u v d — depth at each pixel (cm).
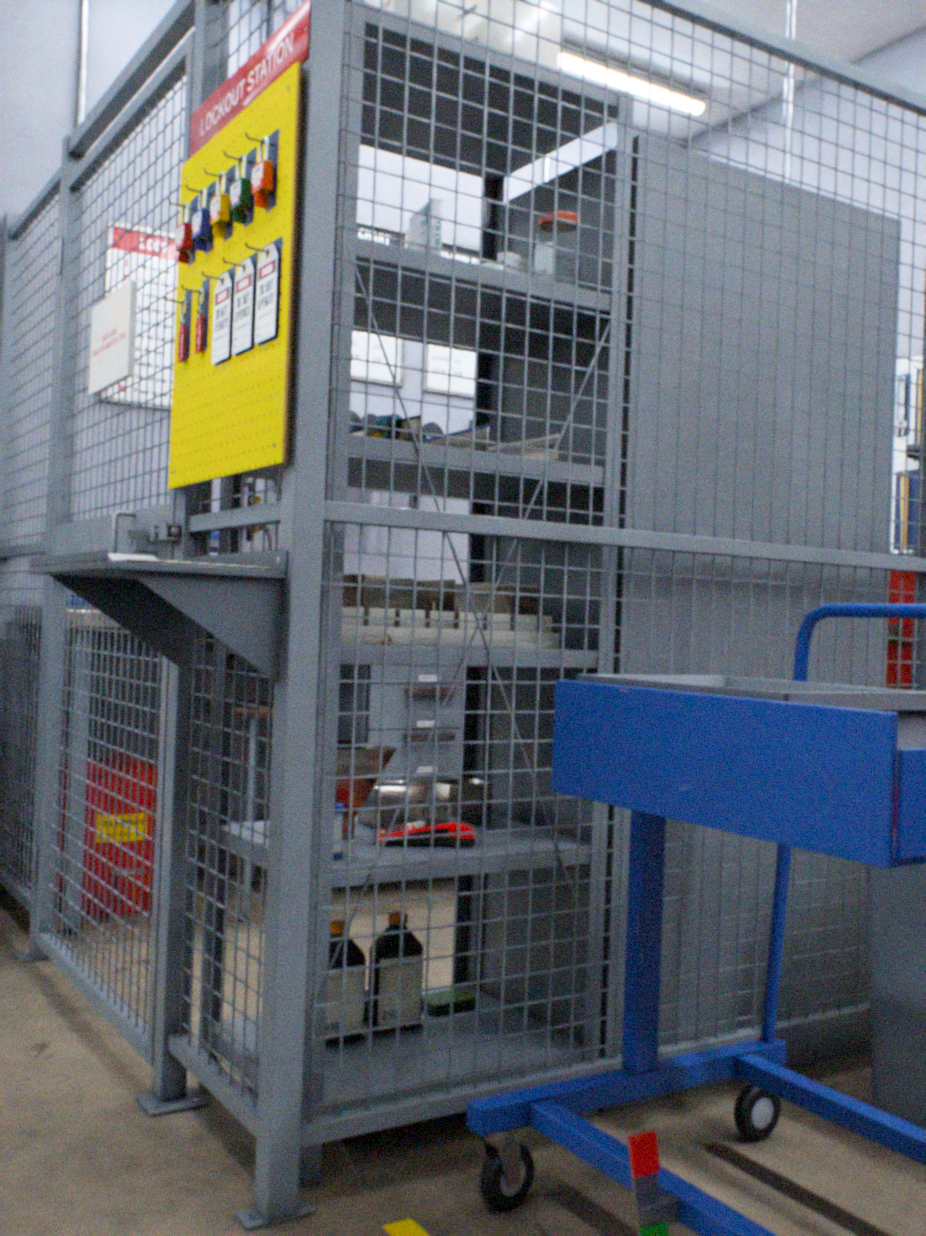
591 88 217.5
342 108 190.3
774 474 243.4
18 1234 171.1
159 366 399.0
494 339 245.0
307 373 177.8
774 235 242.6
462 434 220.7
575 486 224.8
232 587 174.7
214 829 225.7
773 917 215.1
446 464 193.6
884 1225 183.3
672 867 229.9
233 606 174.8
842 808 136.6
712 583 225.5
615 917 222.5
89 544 272.6
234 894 385.1
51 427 307.9
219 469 198.7
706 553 223.3
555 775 182.8
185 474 213.0
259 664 177.1
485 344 249.7
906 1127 180.1
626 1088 194.4
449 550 461.3
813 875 251.1
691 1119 220.5
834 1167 202.8
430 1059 213.1
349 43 190.9
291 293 179.0
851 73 242.5
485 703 257.2
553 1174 196.2
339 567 191.1
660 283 226.4
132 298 251.5
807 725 141.4
